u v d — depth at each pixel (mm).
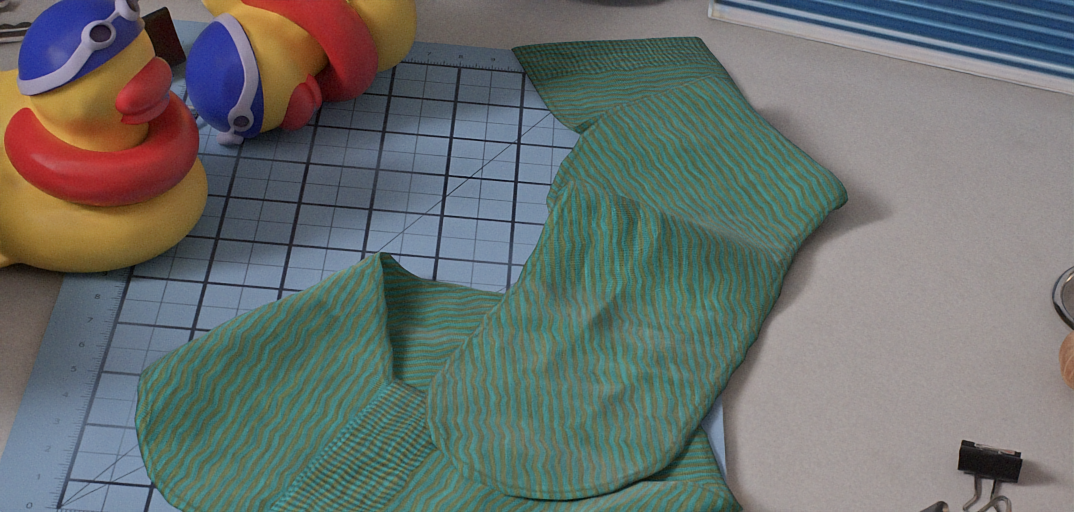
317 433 672
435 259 754
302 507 642
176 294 726
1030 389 729
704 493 648
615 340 719
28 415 672
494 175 798
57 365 692
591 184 794
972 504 680
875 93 874
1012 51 880
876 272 775
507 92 845
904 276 775
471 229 770
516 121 829
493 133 821
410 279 738
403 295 732
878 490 682
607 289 743
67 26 697
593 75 856
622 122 812
